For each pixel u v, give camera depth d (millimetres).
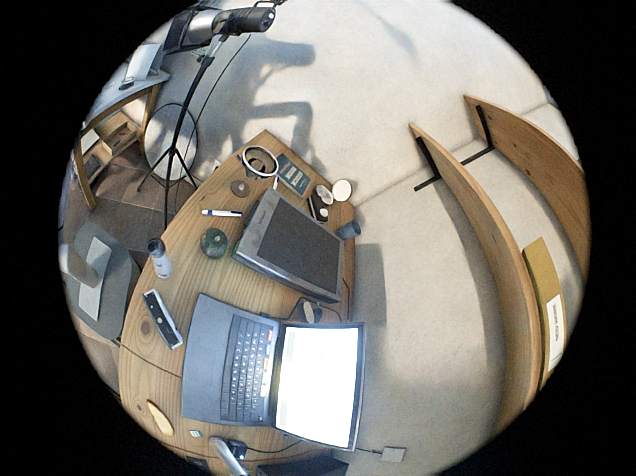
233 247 419
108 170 395
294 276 462
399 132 675
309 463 143
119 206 502
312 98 603
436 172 658
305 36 346
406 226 700
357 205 1066
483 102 299
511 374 88
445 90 436
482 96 361
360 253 824
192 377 183
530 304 93
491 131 386
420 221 655
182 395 137
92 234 204
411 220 695
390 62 411
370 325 569
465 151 599
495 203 401
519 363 73
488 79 259
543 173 163
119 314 249
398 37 291
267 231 456
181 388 148
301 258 507
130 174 587
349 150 796
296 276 467
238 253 372
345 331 327
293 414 228
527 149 202
